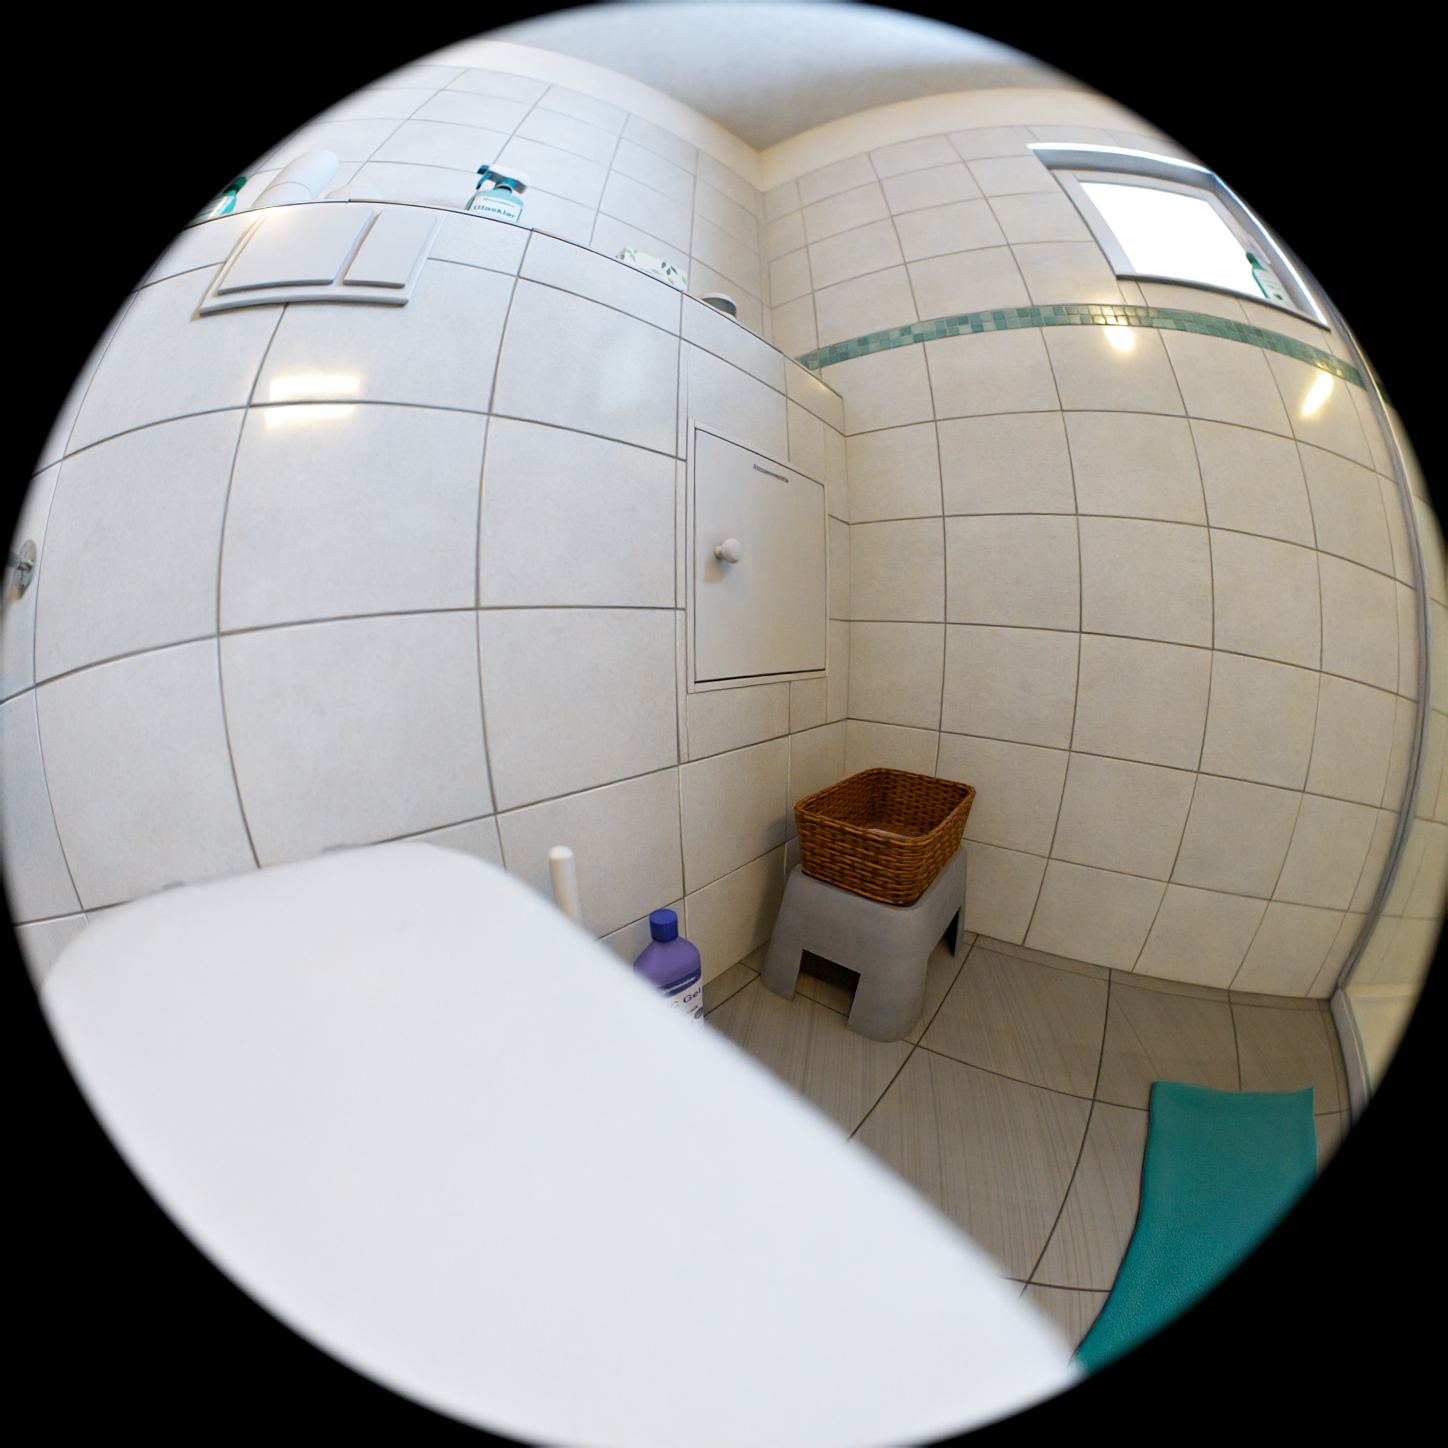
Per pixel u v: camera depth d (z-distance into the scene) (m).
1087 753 0.627
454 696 0.378
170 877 0.162
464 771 0.394
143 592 0.127
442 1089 0.083
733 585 0.632
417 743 0.355
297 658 0.261
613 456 0.457
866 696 0.909
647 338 0.447
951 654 0.775
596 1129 0.083
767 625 0.700
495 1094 0.087
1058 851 0.675
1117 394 0.438
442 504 0.333
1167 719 0.516
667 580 0.548
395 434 0.279
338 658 0.290
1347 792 0.228
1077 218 0.282
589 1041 0.115
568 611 0.456
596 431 0.433
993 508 0.664
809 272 0.747
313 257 0.114
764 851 0.784
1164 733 0.522
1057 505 0.584
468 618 0.377
